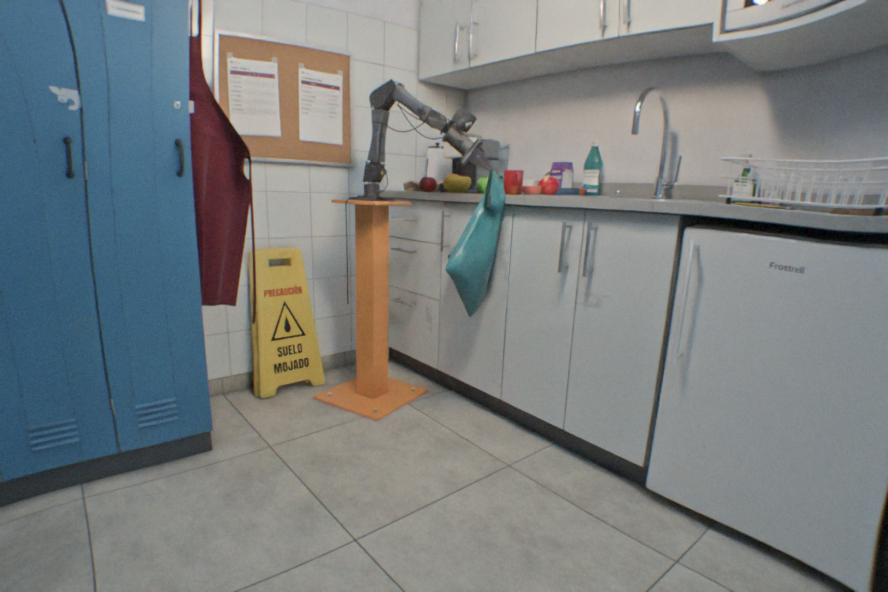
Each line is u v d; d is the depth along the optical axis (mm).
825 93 1431
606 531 1343
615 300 1486
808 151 1486
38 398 1288
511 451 1750
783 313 1124
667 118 1726
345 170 2310
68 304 1300
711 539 1291
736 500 1256
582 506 1454
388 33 2308
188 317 1525
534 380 1780
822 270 1043
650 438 1473
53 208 1230
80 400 1362
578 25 1723
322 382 2279
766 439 1183
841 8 1098
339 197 2317
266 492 1475
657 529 1347
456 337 2095
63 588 1057
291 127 2097
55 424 1323
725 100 1672
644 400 1453
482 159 1764
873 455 1010
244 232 1677
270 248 2156
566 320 1635
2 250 1178
